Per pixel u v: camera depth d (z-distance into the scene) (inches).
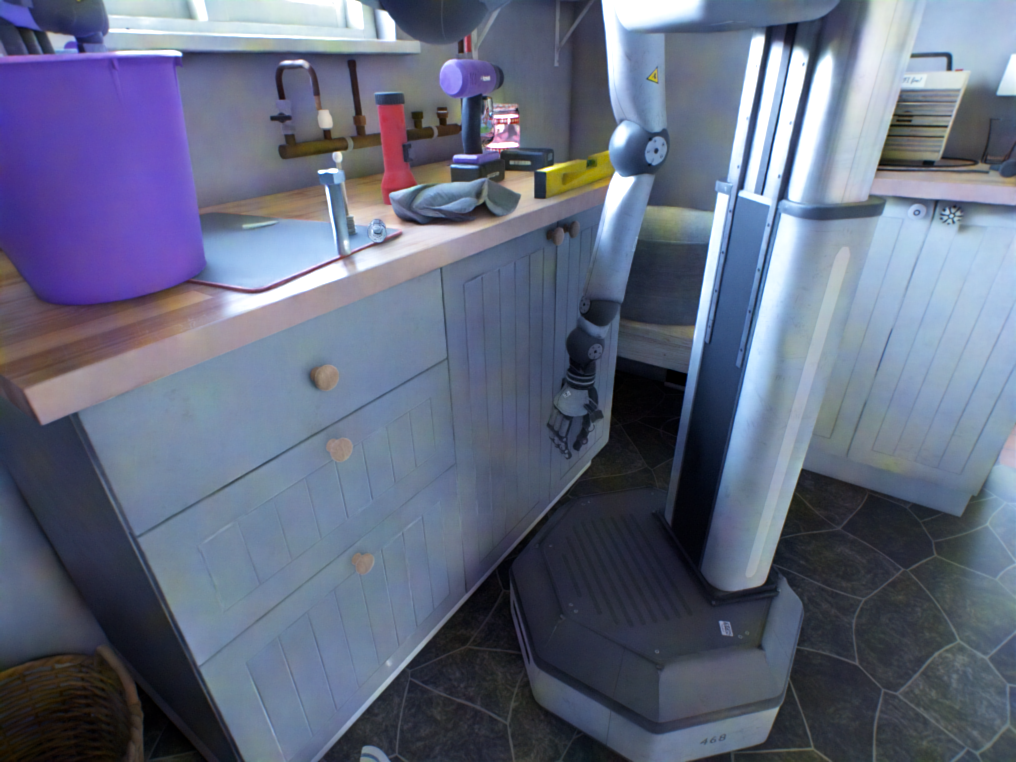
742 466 34.10
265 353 24.93
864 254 27.52
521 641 44.27
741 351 32.24
